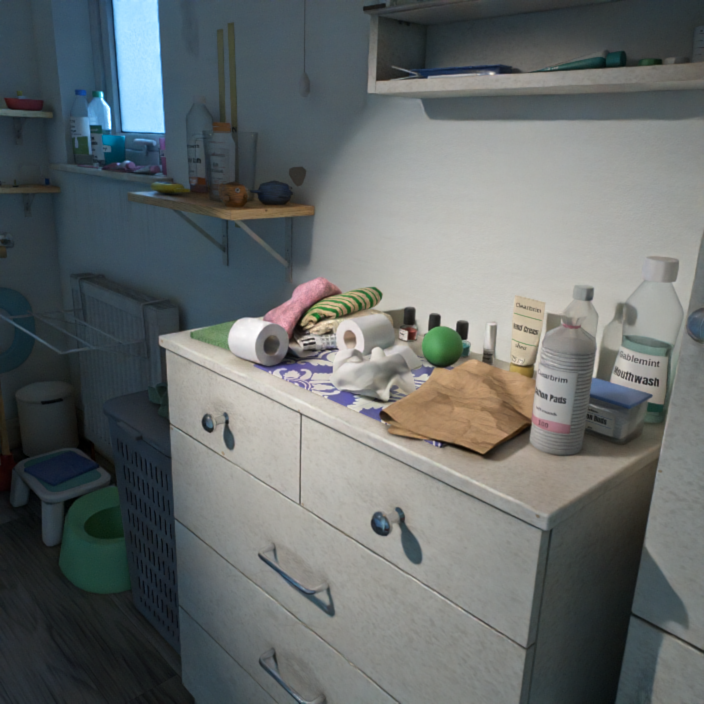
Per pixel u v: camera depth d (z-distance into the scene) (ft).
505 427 2.706
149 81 7.040
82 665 5.188
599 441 2.734
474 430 2.657
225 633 4.093
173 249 6.311
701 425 2.117
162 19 5.711
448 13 3.328
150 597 5.485
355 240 4.491
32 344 8.404
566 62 2.997
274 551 3.504
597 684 2.977
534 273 3.545
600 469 2.497
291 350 3.574
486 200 3.679
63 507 6.667
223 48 5.161
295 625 3.485
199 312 6.177
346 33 4.208
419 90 3.348
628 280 3.185
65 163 7.763
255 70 4.931
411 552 2.727
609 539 2.660
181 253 6.216
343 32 4.225
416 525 2.675
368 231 4.386
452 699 2.710
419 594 2.738
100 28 7.453
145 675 5.108
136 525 5.361
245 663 3.972
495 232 3.675
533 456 2.581
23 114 7.435
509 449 2.633
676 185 2.954
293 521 3.321
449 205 3.869
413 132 3.963
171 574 5.050
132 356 6.267
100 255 7.539
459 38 3.575
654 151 2.995
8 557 6.454
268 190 4.605
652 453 2.684
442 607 2.653
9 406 8.522
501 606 2.427
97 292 6.977
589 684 2.904
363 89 4.190
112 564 5.973
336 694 3.322
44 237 8.316
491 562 2.423
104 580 5.976
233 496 3.715
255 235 4.778
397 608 2.857
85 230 7.710
